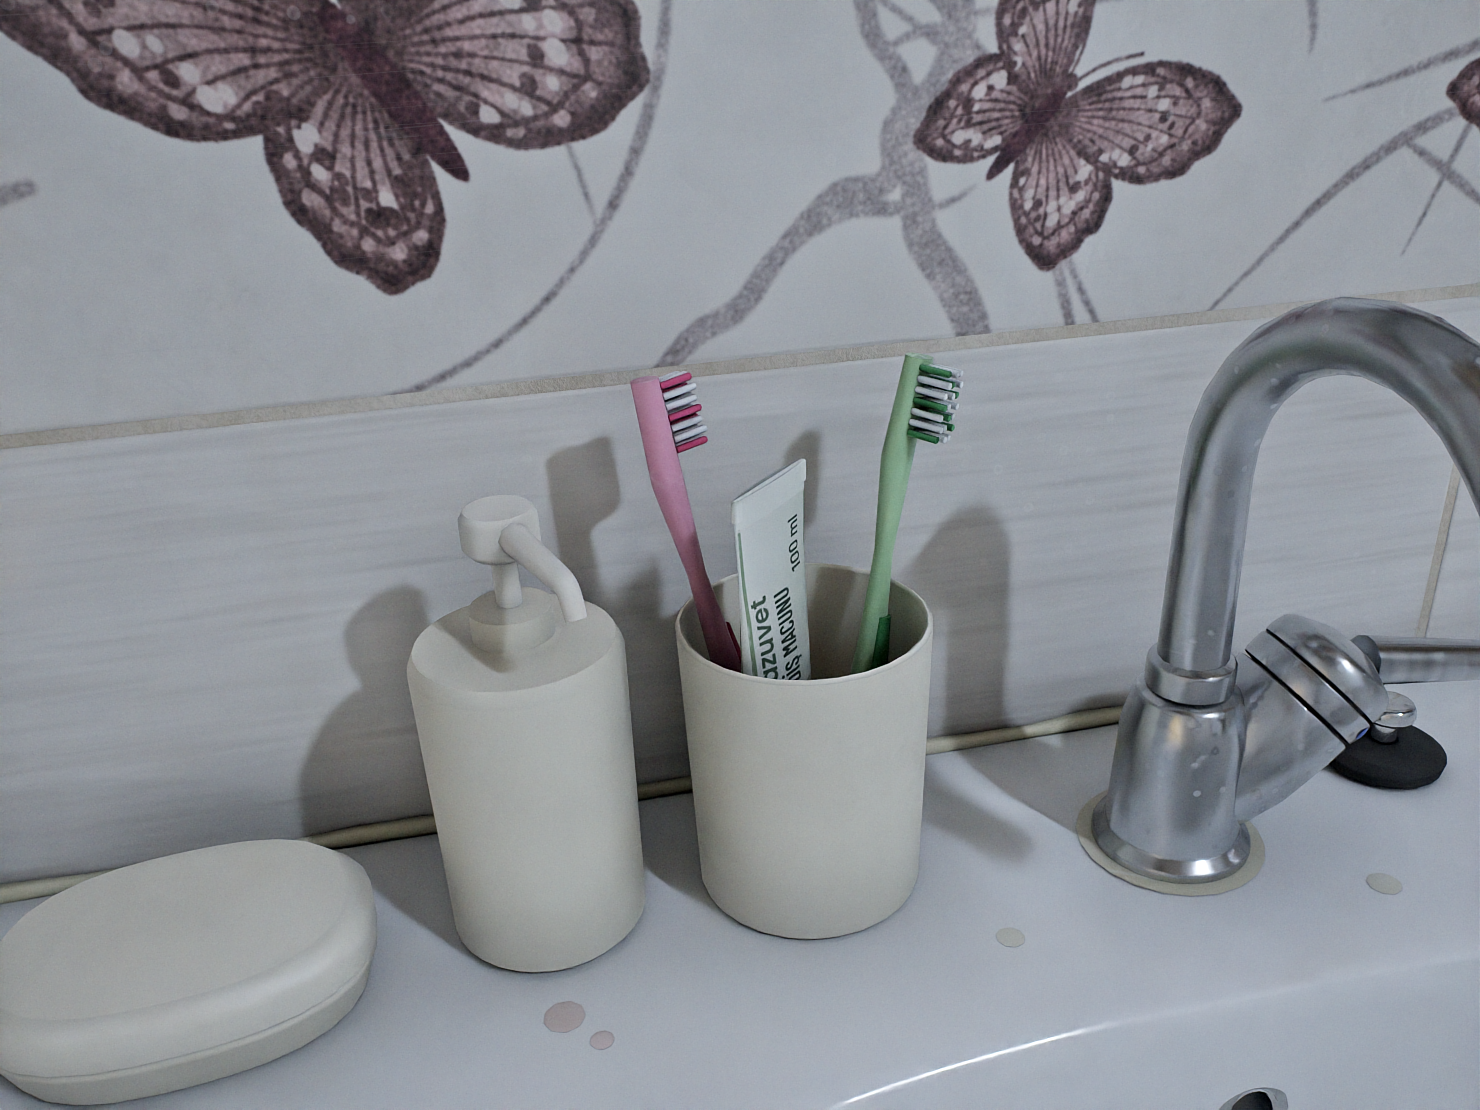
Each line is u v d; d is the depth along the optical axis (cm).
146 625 44.8
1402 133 46.9
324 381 42.5
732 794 41.7
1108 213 45.8
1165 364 48.9
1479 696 55.8
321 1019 39.9
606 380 44.6
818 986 41.7
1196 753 43.7
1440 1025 42.9
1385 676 45.6
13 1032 37.0
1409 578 56.0
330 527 44.7
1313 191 47.1
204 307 40.7
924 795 51.0
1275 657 44.8
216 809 48.5
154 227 39.4
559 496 46.0
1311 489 52.8
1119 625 53.7
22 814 46.9
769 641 39.8
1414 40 45.5
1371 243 48.6
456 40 39.0
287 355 41.9
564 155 41.1
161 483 42.8
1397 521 54.5
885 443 42.2
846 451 47.6
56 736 45.9
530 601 40.1
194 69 37.8
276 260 40.6
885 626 44.1
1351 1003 41.9
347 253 40.9
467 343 43.0
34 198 38.4
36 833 47.3
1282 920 43.6
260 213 39.9
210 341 41.2
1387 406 51.9
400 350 42.6
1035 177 44.7
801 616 41.2
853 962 42.6
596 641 40.2
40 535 42.7
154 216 39.3
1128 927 43.6
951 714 53.9
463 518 38.2
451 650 39.9
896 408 41.7
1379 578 55.6
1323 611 55.8
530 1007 41.4
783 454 47.1
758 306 44.5
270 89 38.5
